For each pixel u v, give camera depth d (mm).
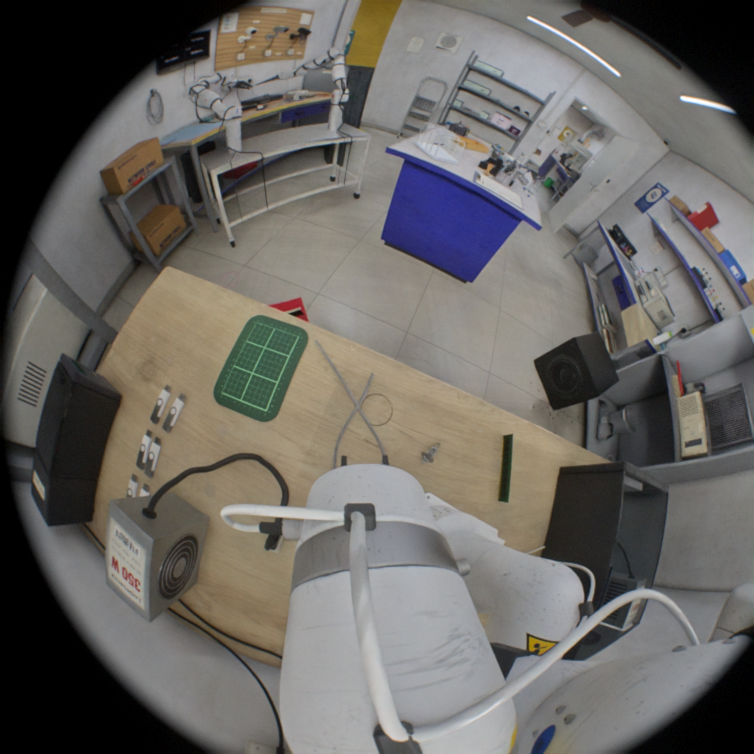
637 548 400
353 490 111
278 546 263
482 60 1073
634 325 1307
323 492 112
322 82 968
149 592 82
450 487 392
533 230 2560
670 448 1144
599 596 231
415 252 1532
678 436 817
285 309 1185
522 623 110
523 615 115
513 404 1505
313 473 329
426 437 406
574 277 2525
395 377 420
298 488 315
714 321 904
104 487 156
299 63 650
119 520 95
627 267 1619
